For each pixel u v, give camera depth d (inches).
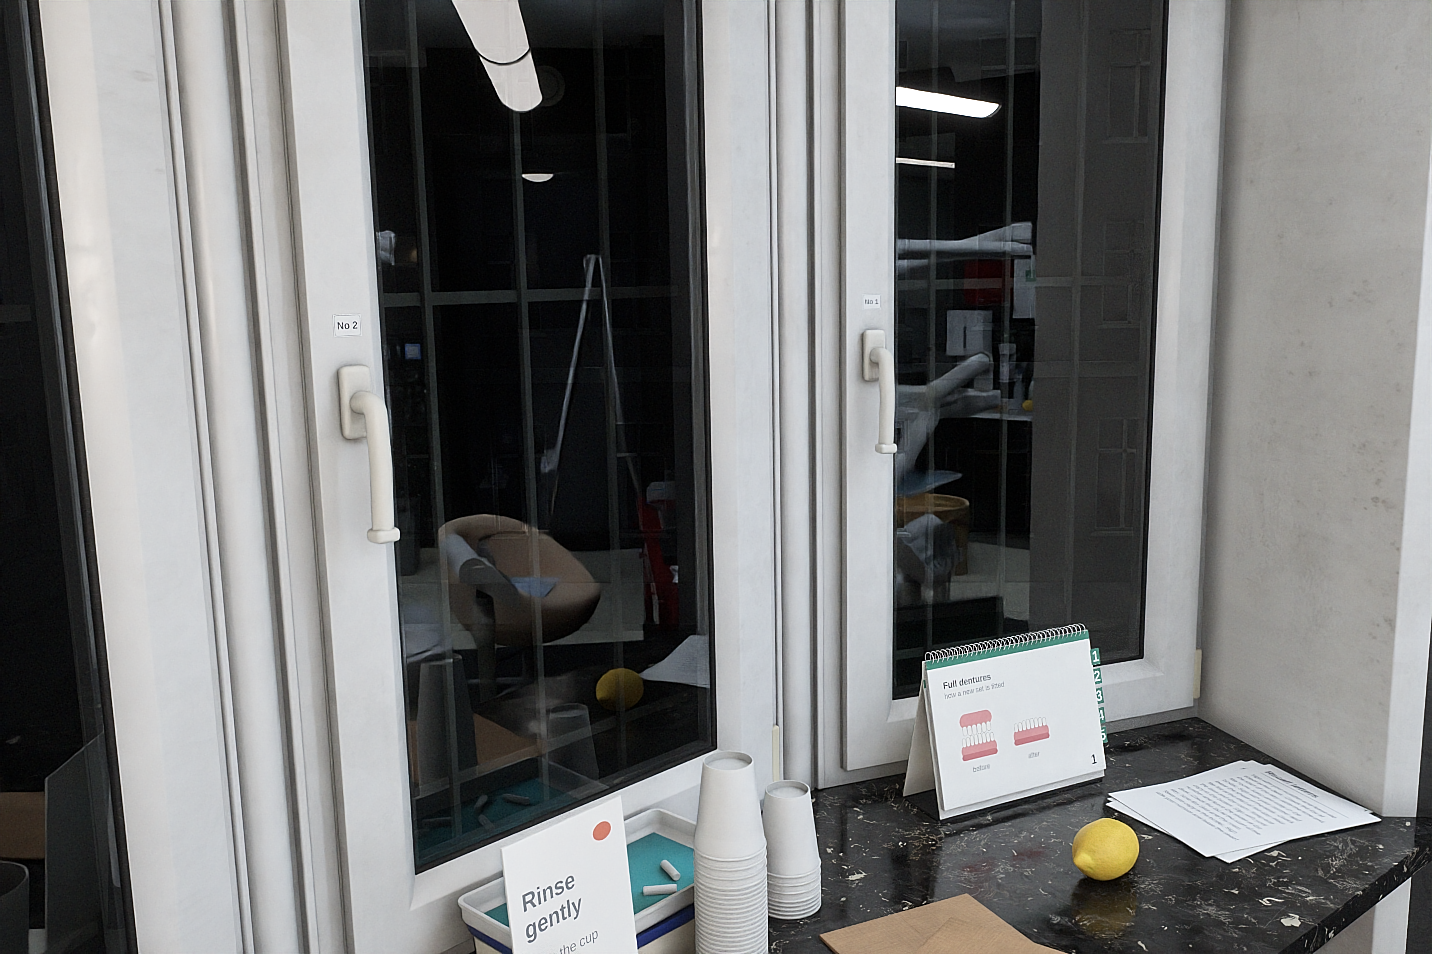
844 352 68.45
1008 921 57.63
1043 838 65.92
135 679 40.82
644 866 57.53
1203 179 75.86
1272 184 73.11
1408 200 63.55
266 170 45.22
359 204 47.20
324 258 46.38
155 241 40.46
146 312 40.21
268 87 44.96
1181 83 74.49
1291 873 61.69
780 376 67.43
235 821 46.02
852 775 73.35
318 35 45.33
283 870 47.95
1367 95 65.74
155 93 40.22
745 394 64.21
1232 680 79.44
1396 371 64.99
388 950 51.56
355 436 47.49
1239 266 76.36
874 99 66.63
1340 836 65.56
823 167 66.93
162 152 40.60
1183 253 76.10
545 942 45.77
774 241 65.60
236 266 44.31
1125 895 59.82
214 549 44.40
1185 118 74.75
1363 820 67.00
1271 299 73.79
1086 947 55.32
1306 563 72.31
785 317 66.83
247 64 44.16
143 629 40.73
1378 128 65.16
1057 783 71.64
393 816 51.08
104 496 39.66
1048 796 71.13
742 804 50.82
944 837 66.24
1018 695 70.51
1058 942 55.77
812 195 67.01
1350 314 67.84
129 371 39.63
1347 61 66.94
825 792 72.20
